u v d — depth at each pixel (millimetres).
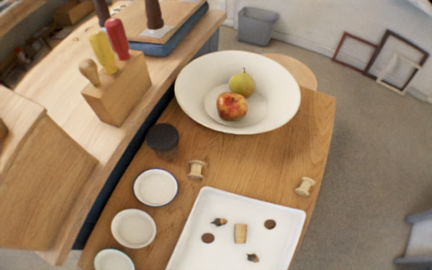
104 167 414
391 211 1127
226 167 502
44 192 287
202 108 551
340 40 1555
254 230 433
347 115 1474
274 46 1803
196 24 637
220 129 448
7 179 207
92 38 293
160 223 440
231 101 517
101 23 491
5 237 205
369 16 1226
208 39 685
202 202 459
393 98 1594
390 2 1000
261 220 443
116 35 333
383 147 1355
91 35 292
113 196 463
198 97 558
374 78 1669
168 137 453
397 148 1353
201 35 606
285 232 429
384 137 1395
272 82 565
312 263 1007
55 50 598
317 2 1343
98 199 446
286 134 545
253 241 421
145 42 519
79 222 375
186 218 447
